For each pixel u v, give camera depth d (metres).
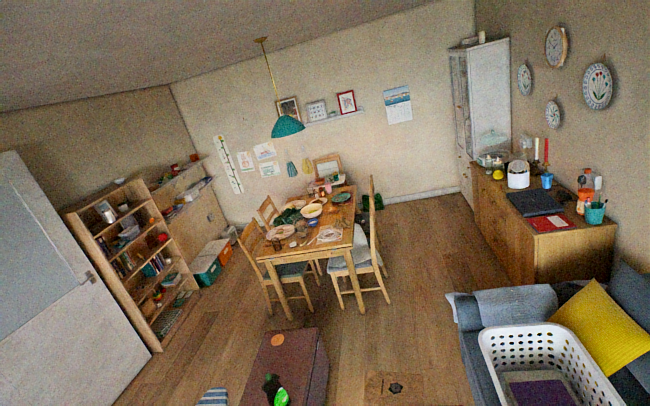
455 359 2.190
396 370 2.232
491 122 3.047
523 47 2.524
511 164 2.392
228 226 4.742
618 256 1.839
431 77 3.792
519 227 2.123
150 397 2.586
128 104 3.548
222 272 4.078
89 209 2.848
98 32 1.092
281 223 3.015
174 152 4.167
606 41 1.633
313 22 2.433
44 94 2.101
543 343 1.500
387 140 4.188
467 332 1.869
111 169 3.184
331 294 3.138
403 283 3.009
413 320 2.586
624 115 1.601
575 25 1.851
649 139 1.476
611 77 1.643
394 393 2.088
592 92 1.788
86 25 0.985
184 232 4.083
